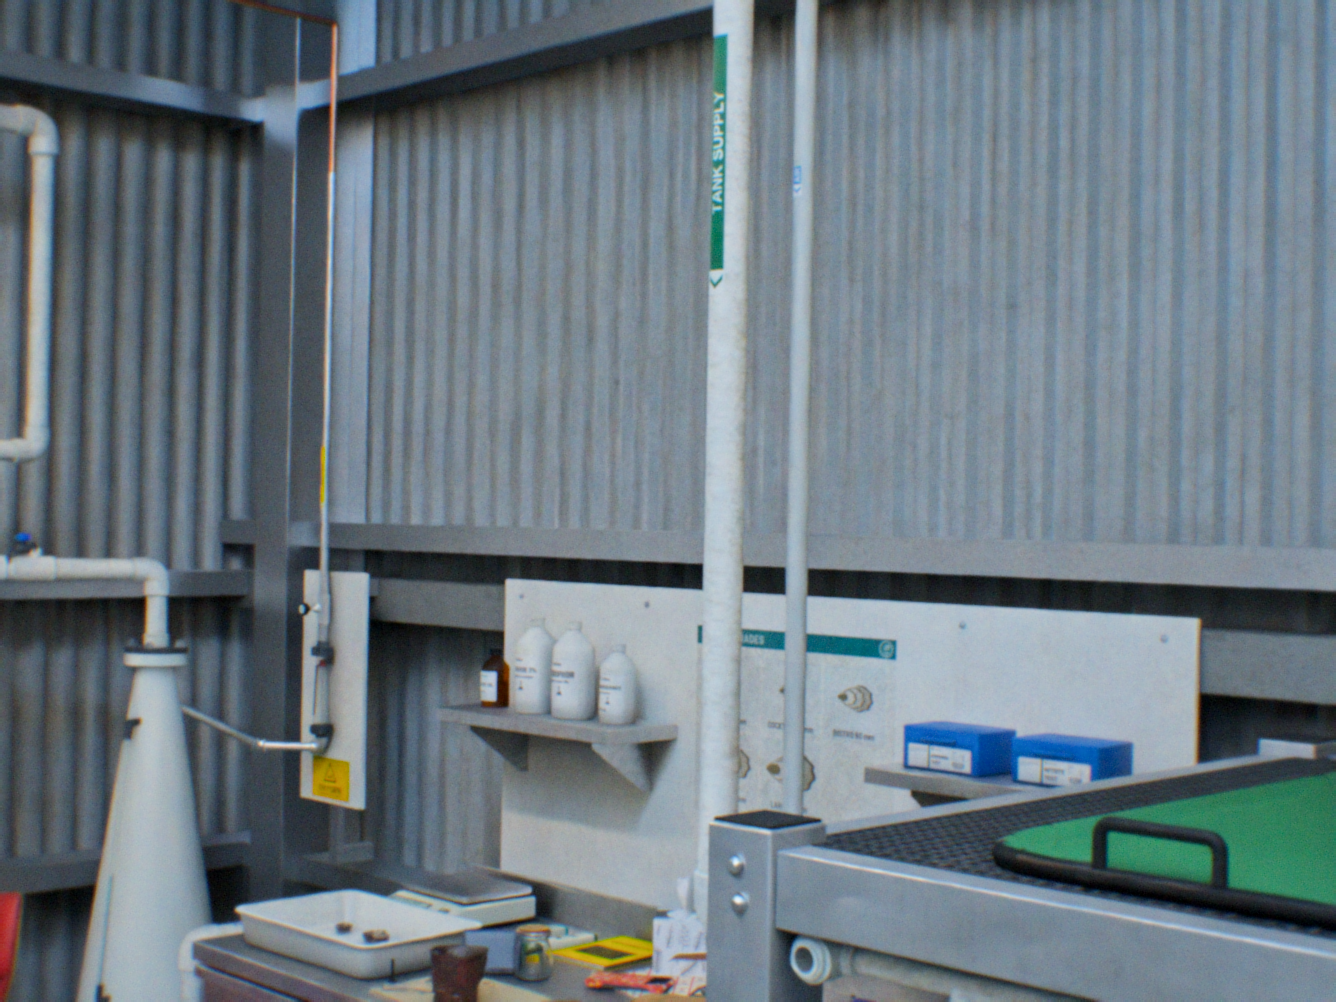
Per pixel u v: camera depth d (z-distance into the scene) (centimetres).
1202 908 160.9
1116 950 157.8
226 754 525.0
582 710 392.6
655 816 392.2
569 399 438.4
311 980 344.2
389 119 495.4
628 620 399.1
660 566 419.0
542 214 446.5
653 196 419.6
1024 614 327.1
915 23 370.1
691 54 414.1
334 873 477.4
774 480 394.9
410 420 482.5
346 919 390.5
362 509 495.0
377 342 494.4
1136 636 311.1
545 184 446.0
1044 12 345.5
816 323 387.3
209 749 518.5
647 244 420.4
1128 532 332.1
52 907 488.3
